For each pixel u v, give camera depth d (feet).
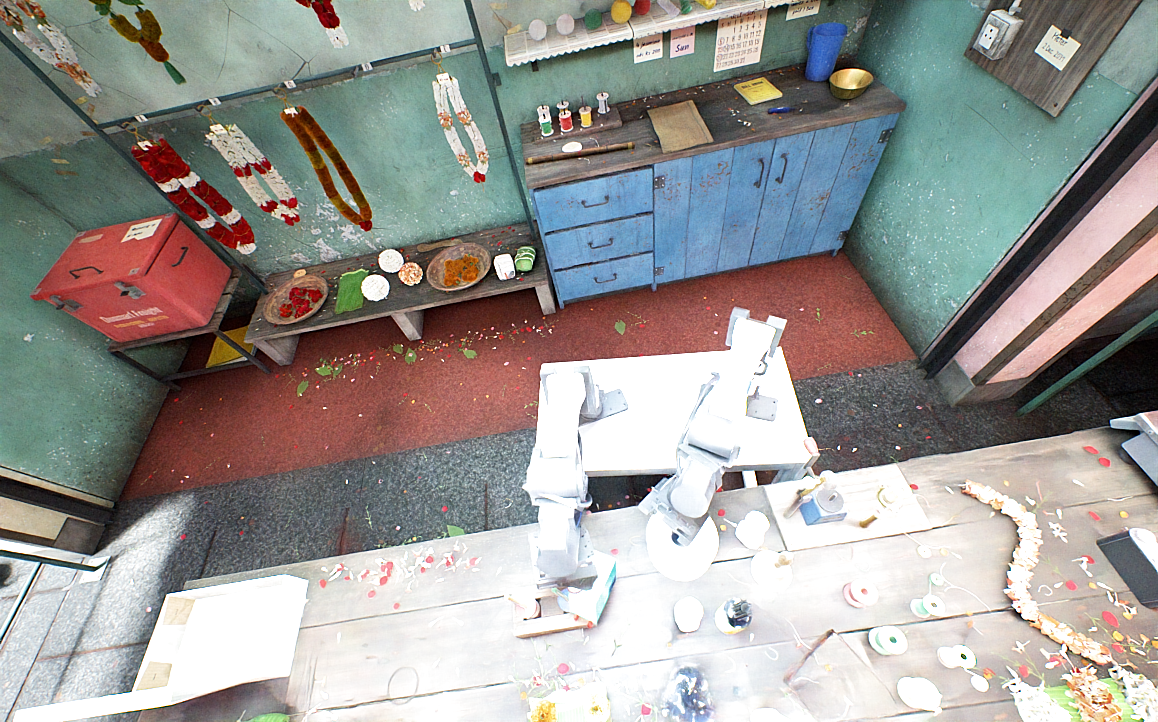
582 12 5.818
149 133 6.366
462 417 7.182
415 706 3.131
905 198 6.231
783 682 2.906
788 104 6.076
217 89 6.030
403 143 6.899
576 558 2.056
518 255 7.537
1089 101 3.894
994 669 2.787
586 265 7.296
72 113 6.056
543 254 7.724
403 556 3.723
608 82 6.540
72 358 7.024
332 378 8.047
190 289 7.120
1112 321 5.822
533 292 8.491
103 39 5.465
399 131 6.748
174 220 7.047
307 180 7.192
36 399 6.485
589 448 3.948
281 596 3.417
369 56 5.931
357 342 8.451
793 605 3.130
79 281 6.402
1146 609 2.839
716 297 7.768
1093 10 3.715
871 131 5.952
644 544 3.496
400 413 7.404
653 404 4.094
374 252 8.474
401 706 3.143
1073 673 2.721
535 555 2.413
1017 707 2.679
